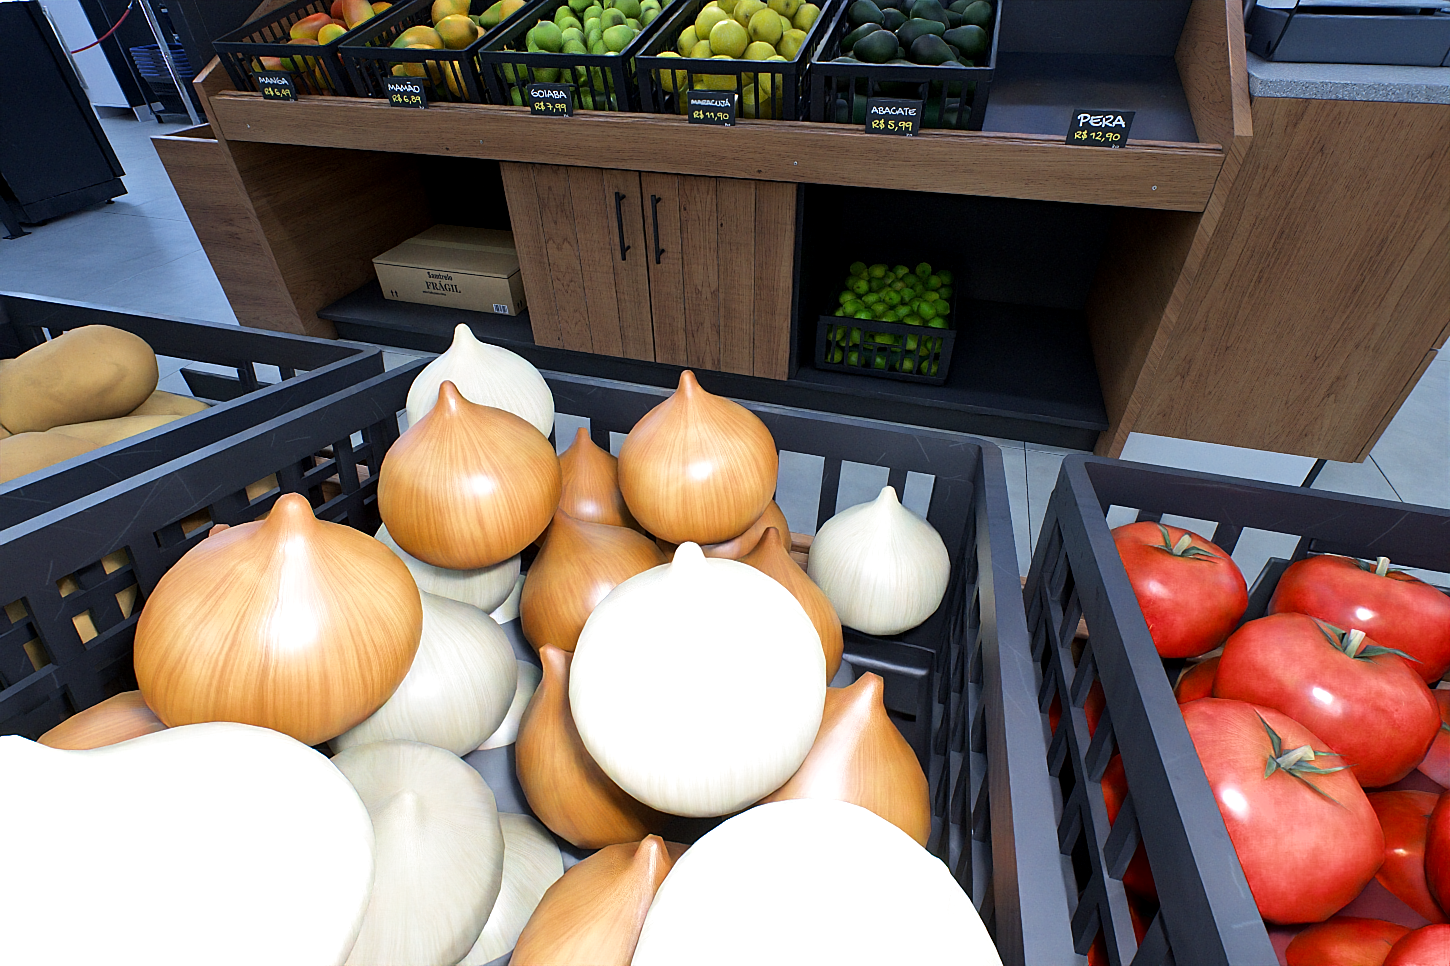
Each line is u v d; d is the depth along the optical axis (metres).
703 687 0.171
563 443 1.899
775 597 0.195
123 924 0.113
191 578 0.189
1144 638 0.232
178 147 2.065
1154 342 1.522
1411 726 0.239
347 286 2.395
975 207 2.157
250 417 0.377
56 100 3.309
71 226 3.351
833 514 0.417
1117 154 1.339
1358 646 0.261
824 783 0.213
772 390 2.018
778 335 1.830
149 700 0.185
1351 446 1.612
